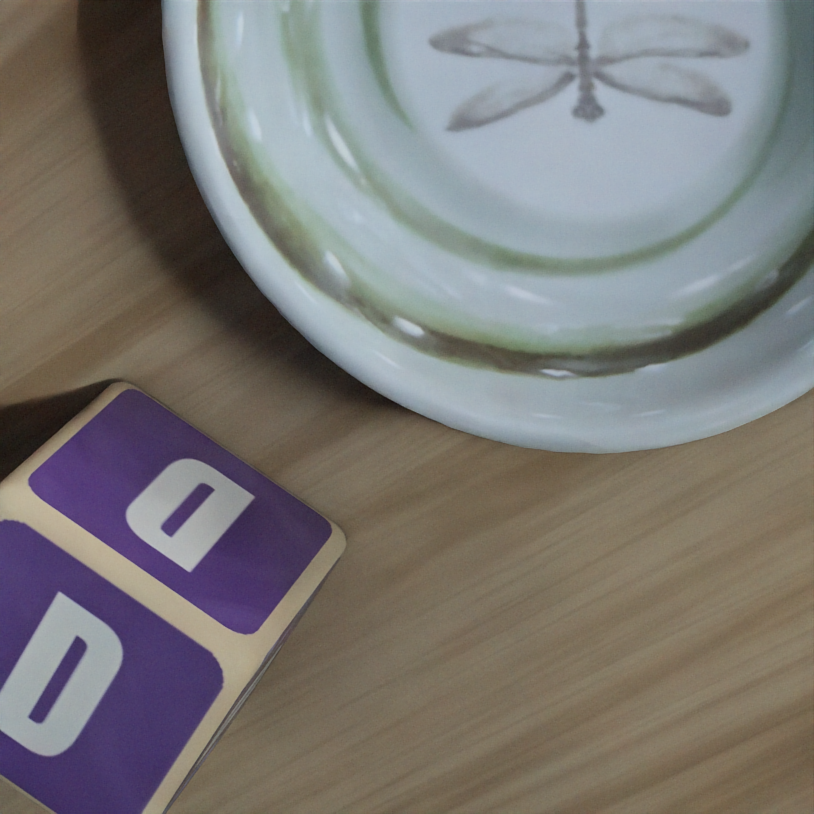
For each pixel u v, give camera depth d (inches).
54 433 12.89
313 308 11.10
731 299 10.88
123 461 11.89
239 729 13.27
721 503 11.84
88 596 11.29
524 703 12.64
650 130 10.86
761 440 11.64
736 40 10.58
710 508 11.87
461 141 11.15
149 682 11.38
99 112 12.05
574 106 10.92
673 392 10.82
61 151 12.21
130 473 11.84
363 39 11.07
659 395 10.85
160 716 11.44
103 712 11.53
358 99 11.18
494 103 11.03
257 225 11.06
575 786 12.74
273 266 11.07
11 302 12.65
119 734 11.55
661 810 12.64
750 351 10.70
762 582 11.94
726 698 12.25
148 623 11.25
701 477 11.82
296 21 11.04
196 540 11.68
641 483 11.93
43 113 12.15
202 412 12.55
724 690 12.24
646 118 10.84
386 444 12.29
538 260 11.23
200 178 10.99
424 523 12.40
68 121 12.13
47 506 11.28
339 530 12.43
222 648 11.20
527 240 11.22
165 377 12.54
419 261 11.31
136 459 11.97
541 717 12.64
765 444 11.64
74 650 11.44
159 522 11.64
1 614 11.49
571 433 10.91
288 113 11.16
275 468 12.55
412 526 12.43
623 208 11.04
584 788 12.73
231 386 12.44
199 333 12.37
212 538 11.77
